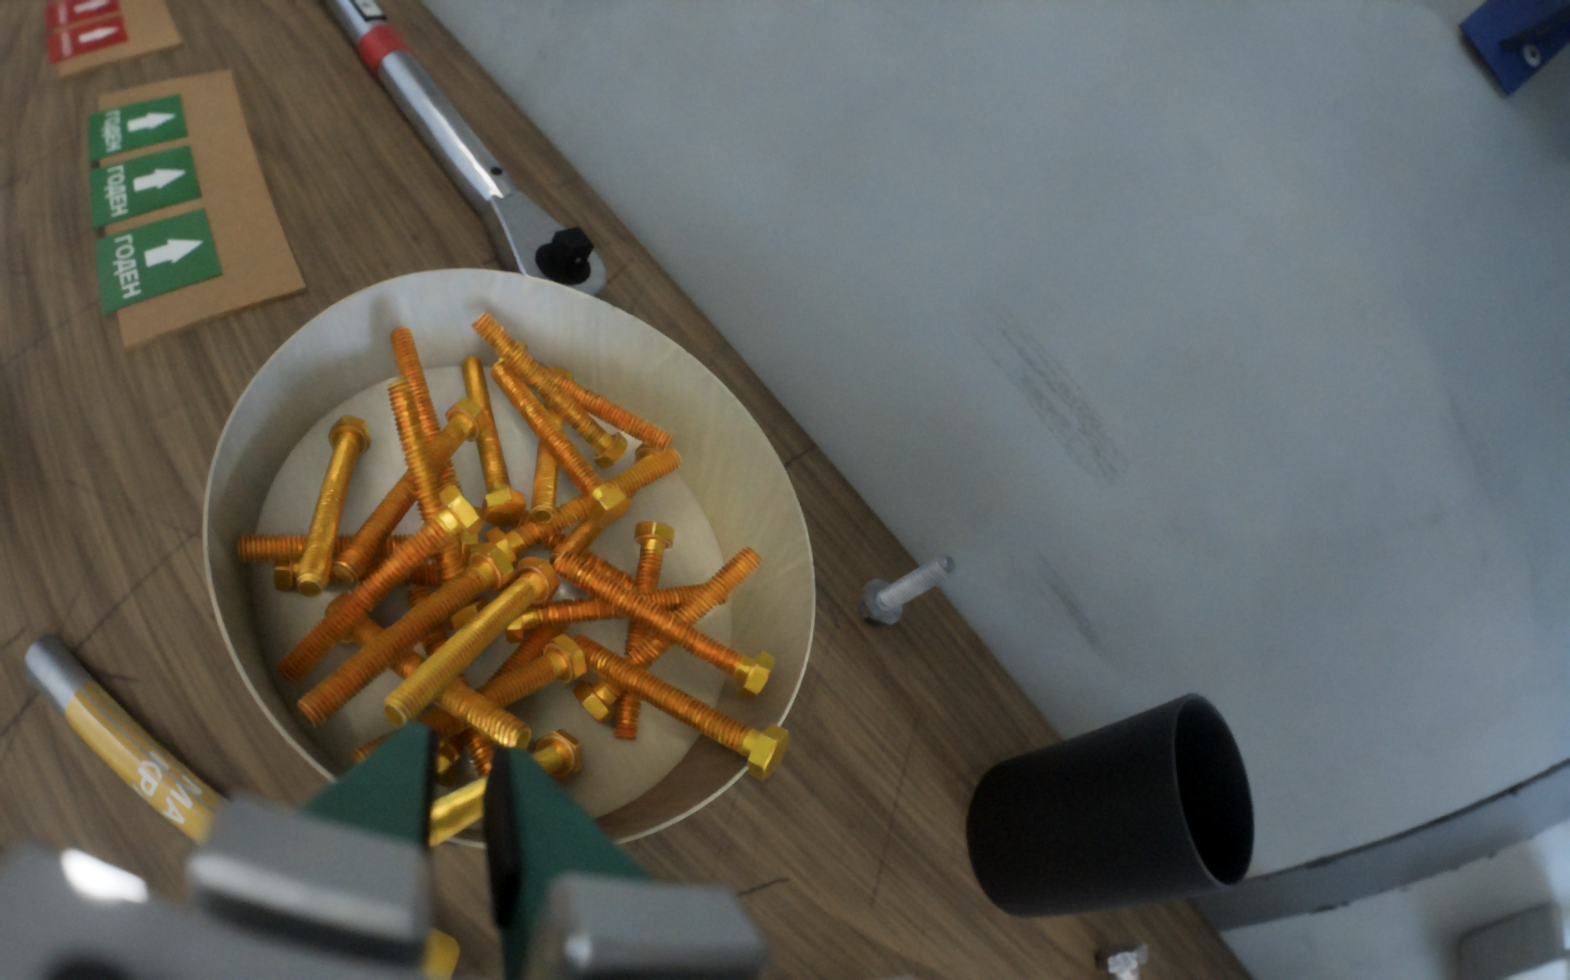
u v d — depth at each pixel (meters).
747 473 0.232
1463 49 0.107
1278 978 0.319
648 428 0.218
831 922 0.196
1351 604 0.216
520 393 0.197
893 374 0.291
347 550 0.137
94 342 0.128
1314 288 0.181
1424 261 0.151
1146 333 0.224
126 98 0.154
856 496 0.317
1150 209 0.203
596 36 0.283
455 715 0.133
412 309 0.179
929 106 0.227
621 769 0.178
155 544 0.126
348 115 0.239
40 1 0.117
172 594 0.125
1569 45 0.076
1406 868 0.233
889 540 0.315
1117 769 0.205
